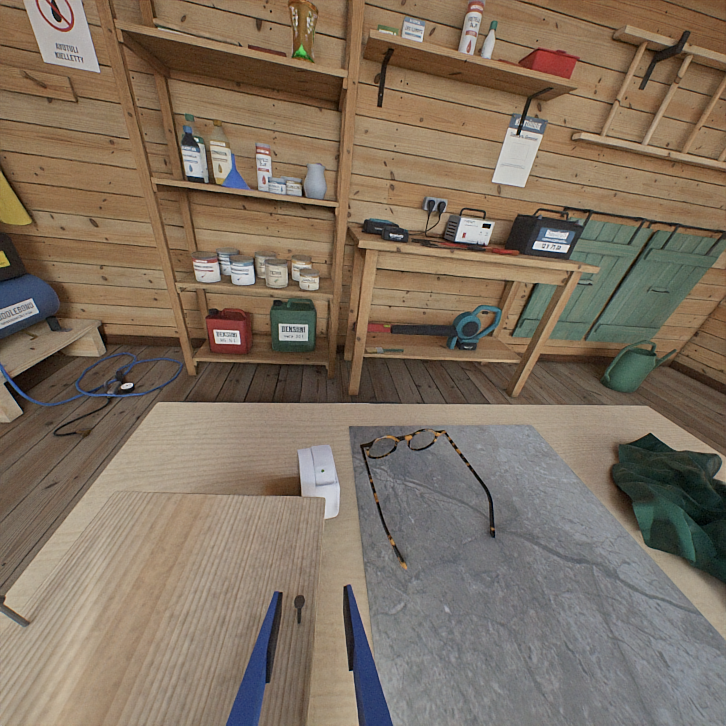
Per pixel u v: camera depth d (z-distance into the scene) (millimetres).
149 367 1566
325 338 1888
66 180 1290
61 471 987
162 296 1617
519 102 1357
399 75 1249
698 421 1773
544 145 1468
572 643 250
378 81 1250
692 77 1396
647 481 389
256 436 415
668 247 1818
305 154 1355
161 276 1561
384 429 457
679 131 1516
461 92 1308
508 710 212
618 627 265
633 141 1517
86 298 1569
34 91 1118
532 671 232
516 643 246
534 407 569
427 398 1632
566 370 2176
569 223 1366
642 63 1340
